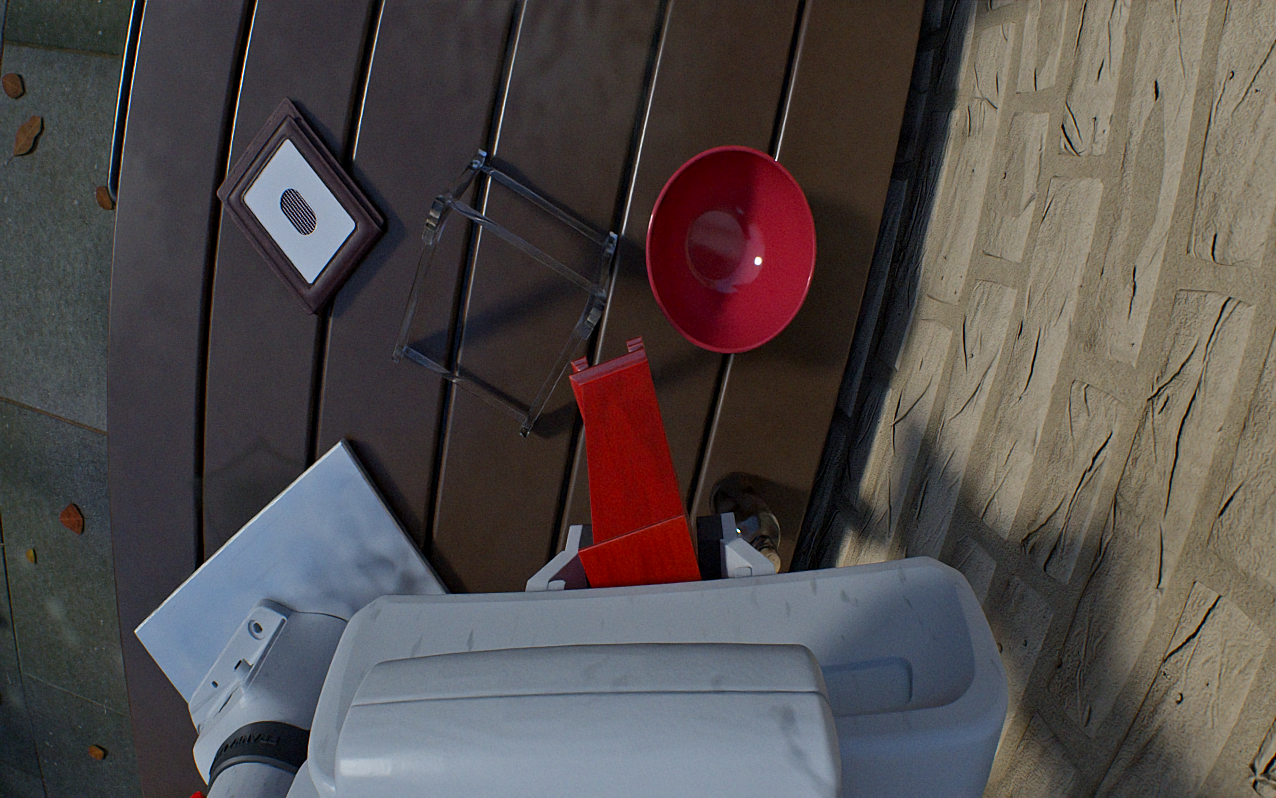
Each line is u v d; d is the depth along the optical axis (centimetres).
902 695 15.2
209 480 46.0
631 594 19.7
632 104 43.7
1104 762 26.5
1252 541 21.0
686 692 7.2
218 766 35.3
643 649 7.9
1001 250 42.8
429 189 43.4
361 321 44.9
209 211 41.6
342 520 46.8
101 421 99.7
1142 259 29.8
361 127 41.8
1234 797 19.3
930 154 53.9
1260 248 22.2
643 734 6.8
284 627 46.2
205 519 46.7
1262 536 20.6
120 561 46.5
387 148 42.4
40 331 94.1
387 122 42.0
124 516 45.7
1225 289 24.1
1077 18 35.8
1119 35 31.7
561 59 42.5
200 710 48.3
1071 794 28.0
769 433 50.5
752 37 43.5
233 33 38.8
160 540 46.6
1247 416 22.2
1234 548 21.8
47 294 92.9
